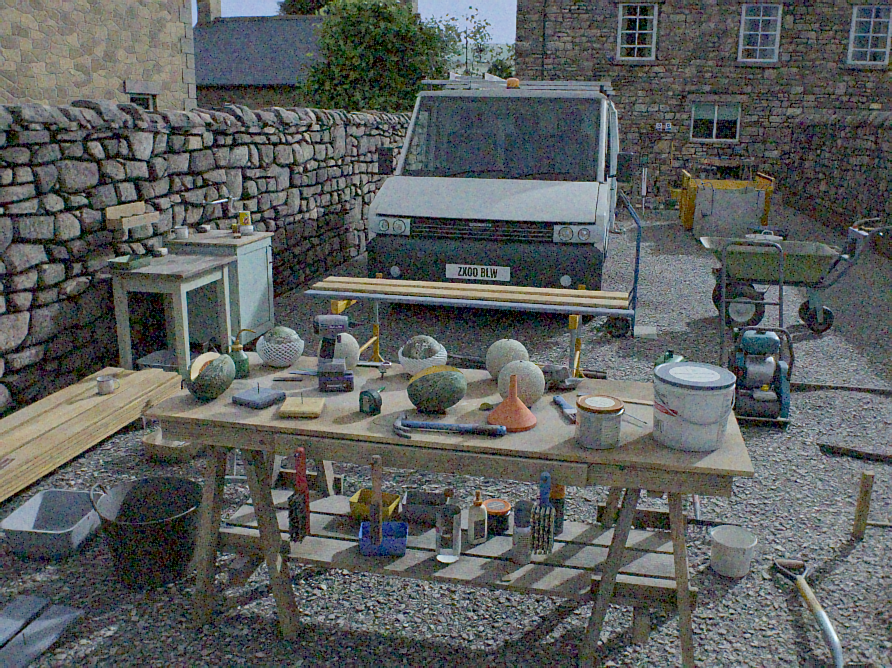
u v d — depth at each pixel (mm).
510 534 2800
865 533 3408
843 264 10105
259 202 7278
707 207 11350
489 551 2684
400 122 11527
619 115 22029
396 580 3027
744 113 21355
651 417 2499
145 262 5061
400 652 2602
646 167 14557
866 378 5523
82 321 4947
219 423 2419
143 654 2568
